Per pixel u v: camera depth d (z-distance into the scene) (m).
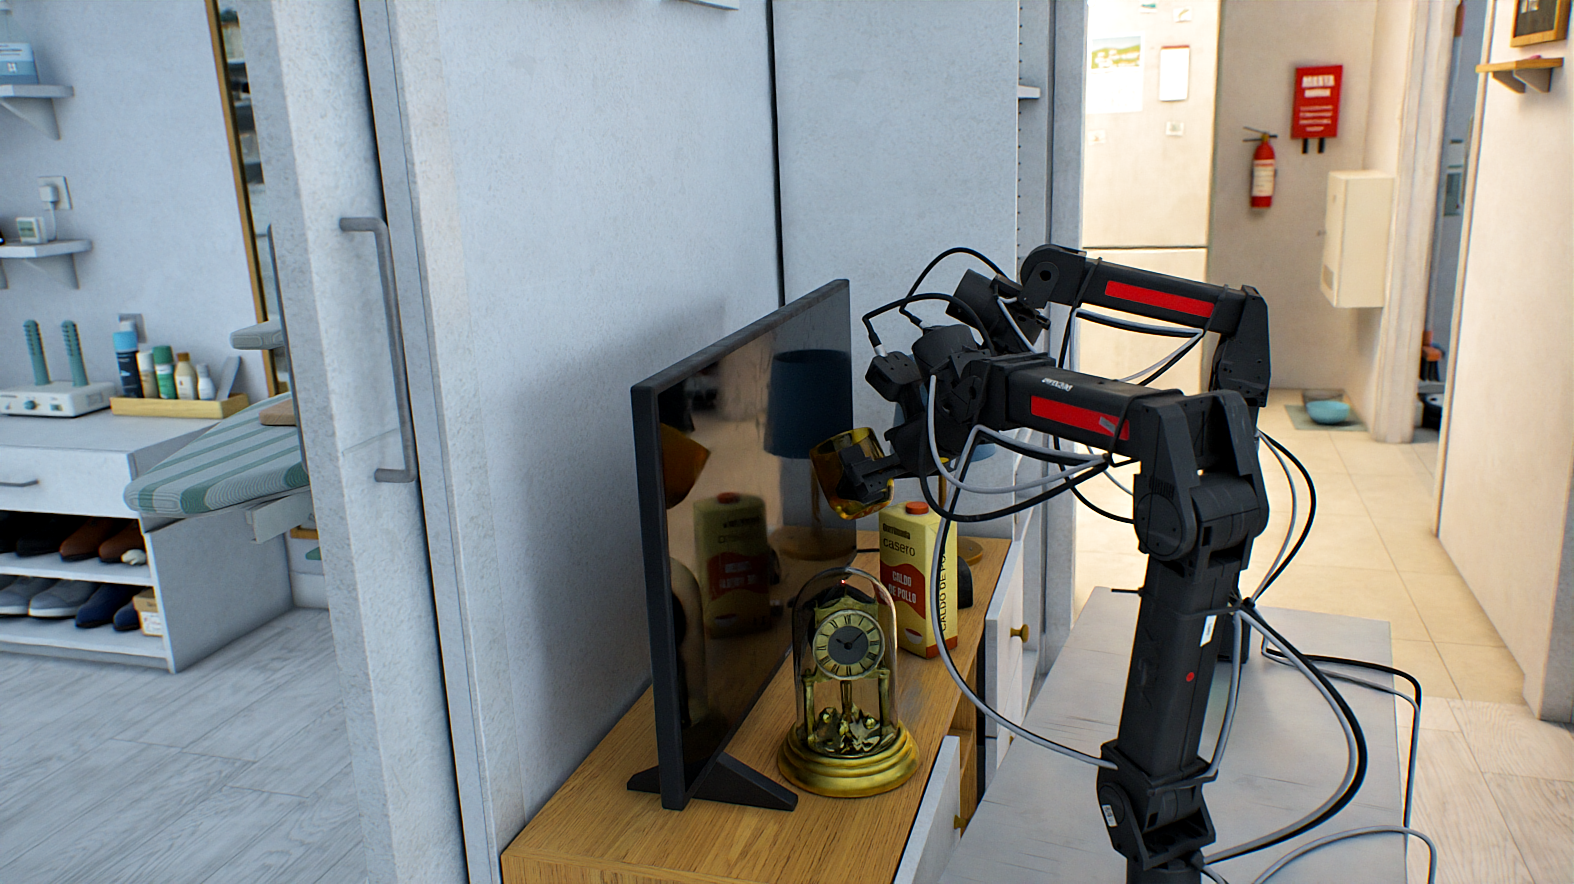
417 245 1.053
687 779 1.189
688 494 1.163
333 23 0.990
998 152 1.891
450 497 1.112
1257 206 4.988
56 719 2.658
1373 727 1.320
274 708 2.662
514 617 1.242
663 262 1.581
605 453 1.434
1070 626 2.624
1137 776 0.987
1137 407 0.929
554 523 1.318
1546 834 2.028
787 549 1.490
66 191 3.107
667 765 1.174
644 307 1.528
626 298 1.475
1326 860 1.094
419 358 1.083
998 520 2.048
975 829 1.161
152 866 2.101
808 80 1.948
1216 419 0.937
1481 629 2.804
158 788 2.354
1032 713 1.379
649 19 1.511
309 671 2.839
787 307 1.498
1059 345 2.472
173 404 3.018
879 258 1.990
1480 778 2.199
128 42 2.944
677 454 1.132
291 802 2.281
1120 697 1.408
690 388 1.158
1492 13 3.033
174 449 2.825
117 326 3.182
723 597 1.271
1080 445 4.466
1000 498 2.037
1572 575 2.306
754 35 1.897
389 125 1.031
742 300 1.888
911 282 1.985
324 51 0.981
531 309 1.252
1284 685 1.422
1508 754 2.274
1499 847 1.998
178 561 2.850
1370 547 3.338
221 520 2.975
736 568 1.308
